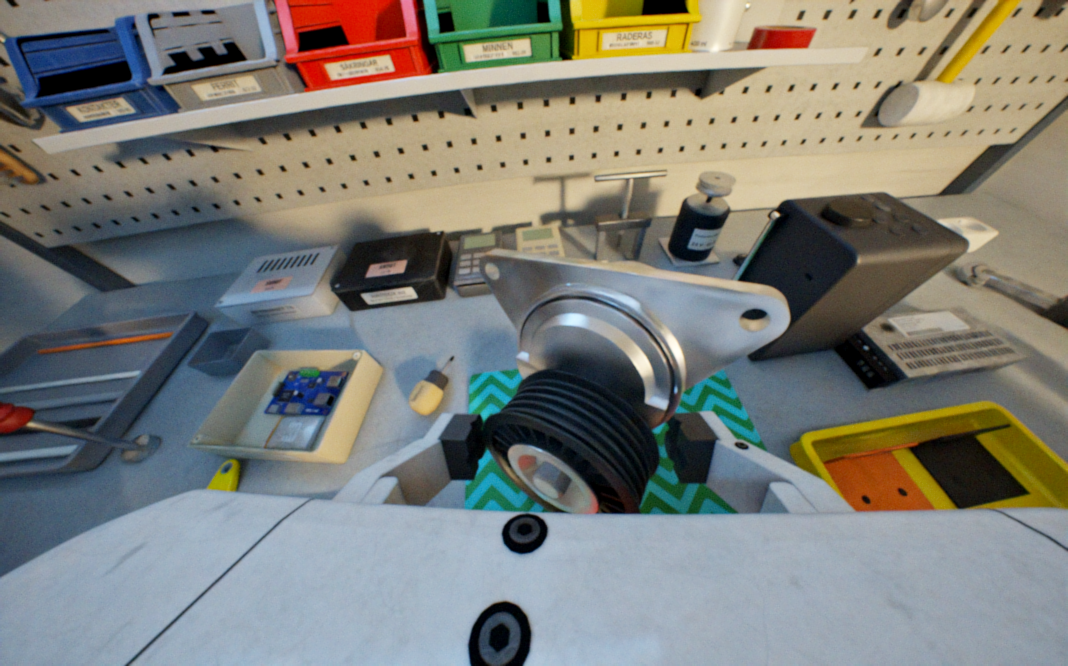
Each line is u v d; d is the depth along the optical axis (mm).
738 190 545
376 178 426
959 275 398
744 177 523
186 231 476
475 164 430
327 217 495
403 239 456
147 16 203
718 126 419
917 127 443
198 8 264
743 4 250
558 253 429
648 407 80
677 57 237
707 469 82
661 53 240
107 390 357
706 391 313
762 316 307
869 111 417
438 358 366
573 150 429
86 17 255
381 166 414
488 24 294
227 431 298
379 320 413
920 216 230
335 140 378
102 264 501
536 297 93
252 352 369
